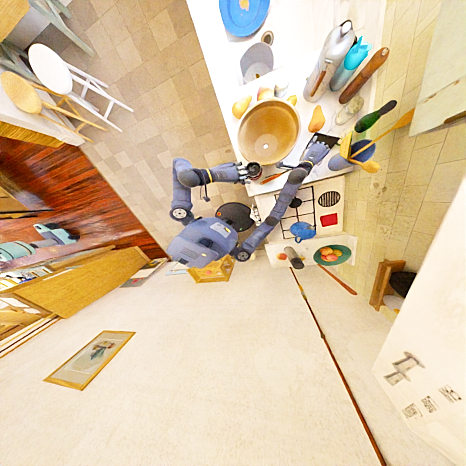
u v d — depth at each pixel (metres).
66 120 1.366
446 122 0.141
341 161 0.531
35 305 1.231
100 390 0.687
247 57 0.569
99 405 0.627
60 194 1.934
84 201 1.943
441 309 0.099
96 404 0.633
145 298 1.450
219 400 0.551
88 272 1.634
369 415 0.437
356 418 0.437
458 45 0.124
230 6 0.530
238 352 0.711
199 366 0.689
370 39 0.411
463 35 0.121
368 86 0.456
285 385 0.549
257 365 0.637
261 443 0.432
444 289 0.094
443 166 0.345
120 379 0.716
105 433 0.534
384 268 0.545
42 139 1.382
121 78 1.150
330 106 0.524
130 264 2.128
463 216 0.075
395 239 0.534
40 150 1.608
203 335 0.857
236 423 0.483
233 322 0.899
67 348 1.013
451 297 0.091
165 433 0.499
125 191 1.757
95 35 1.034
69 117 1.343
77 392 0.702
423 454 0.360
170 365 0.727
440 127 0.163
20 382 0.832
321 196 0.737
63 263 1.768
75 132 1.311
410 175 0.422
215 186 1.555
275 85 0.481
